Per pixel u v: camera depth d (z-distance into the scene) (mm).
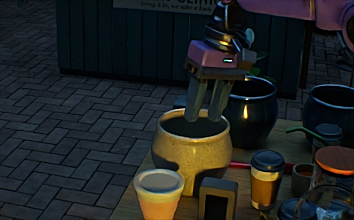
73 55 4014
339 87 1297
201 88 884
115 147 3078
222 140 1040
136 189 920
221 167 1047
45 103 3612
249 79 1329
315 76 4298
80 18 3886
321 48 5011
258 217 1016
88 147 3063
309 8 706
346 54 4438
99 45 3938
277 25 3605
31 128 3254
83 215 2456
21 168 2812
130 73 3972
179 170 1028
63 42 3990
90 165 2880
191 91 900
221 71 878
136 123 3376
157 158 1053
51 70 4198
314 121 1211
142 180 945
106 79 4054
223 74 883
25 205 2506
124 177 2783
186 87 3962
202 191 960
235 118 1216
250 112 1210
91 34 3917
